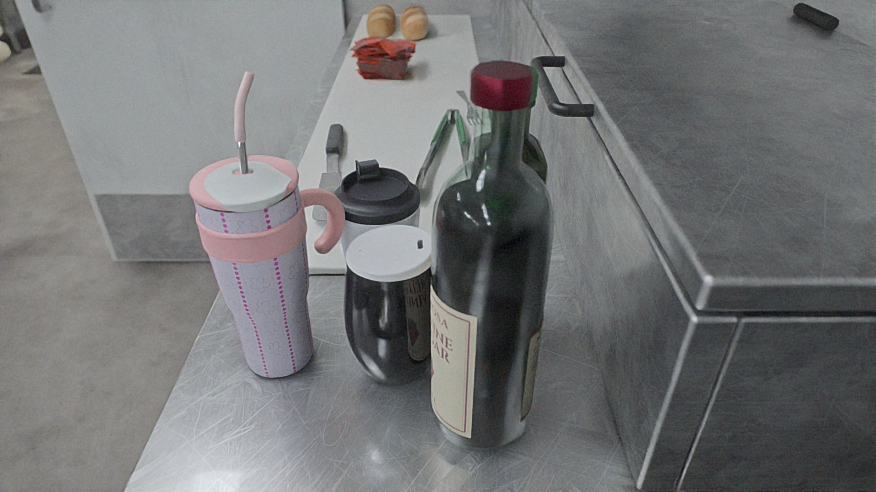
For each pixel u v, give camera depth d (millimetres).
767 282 341
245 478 462
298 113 1896
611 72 647
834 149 485
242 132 439
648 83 618
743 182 437
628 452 471
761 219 394
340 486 456
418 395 532
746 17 856
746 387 387
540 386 541
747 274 344
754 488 450
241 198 429
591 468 470
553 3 927
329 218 537
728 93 594
